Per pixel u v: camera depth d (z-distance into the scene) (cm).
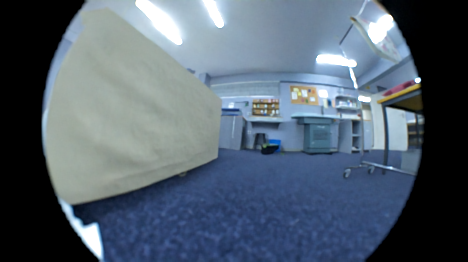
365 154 96.0
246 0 77.7
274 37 139.8
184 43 163.8
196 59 222.9
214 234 20.5
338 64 143.3
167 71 44.8
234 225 25.5
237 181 65.7
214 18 111.2
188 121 67.0
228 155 153.8
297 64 199.1
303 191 45.6
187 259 9.7
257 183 63.0
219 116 118.6
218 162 110.7
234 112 227.1
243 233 21.7
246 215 31.3
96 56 10.5
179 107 57.7
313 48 135.0
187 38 151.0
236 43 169.5
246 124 265.8
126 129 27.1
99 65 12.7
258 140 249.9
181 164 59.2
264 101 257.7
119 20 12.0
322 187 44.5
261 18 105.5
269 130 244.7
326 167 80.7
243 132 254.2
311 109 215.0
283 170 88.7
